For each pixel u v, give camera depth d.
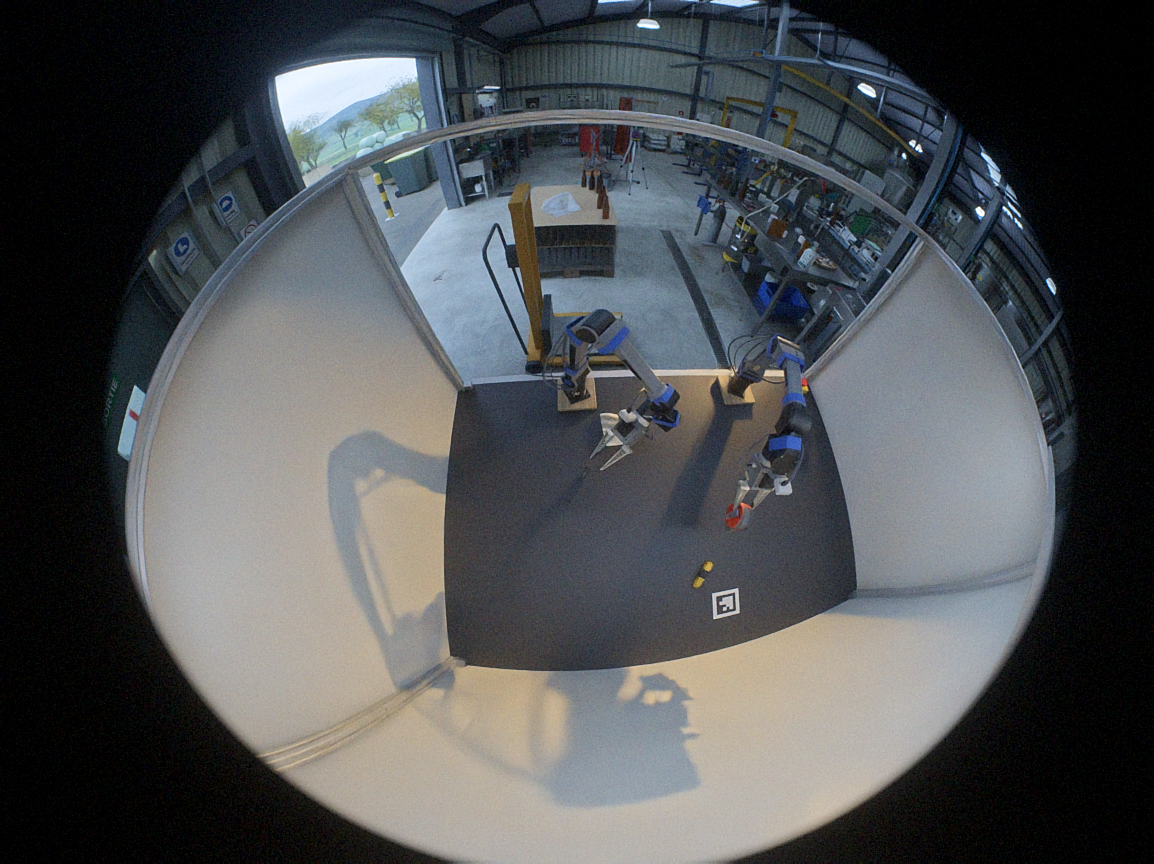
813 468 0.976
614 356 2.088
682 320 2.396
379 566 0.494
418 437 0.767
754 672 0.479
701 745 0.244
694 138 4.261
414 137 0.270
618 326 0.689
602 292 2.524
